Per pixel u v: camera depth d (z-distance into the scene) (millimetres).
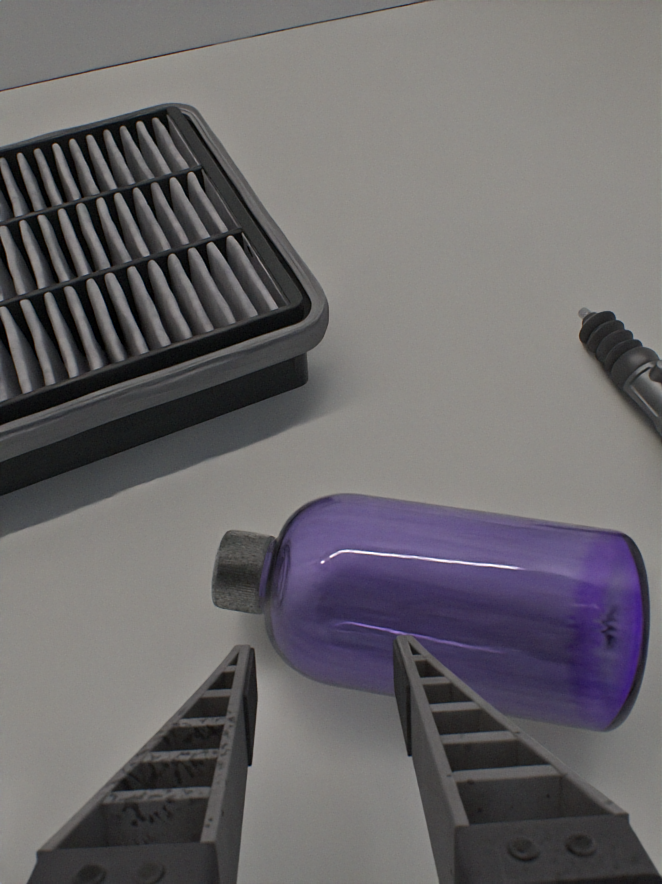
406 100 487
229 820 127
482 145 452
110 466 310
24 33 491
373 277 379
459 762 136
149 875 104
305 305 308
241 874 217
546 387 330
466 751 136
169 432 318
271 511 294
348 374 338
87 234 336
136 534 289
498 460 307
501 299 366
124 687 252
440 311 362
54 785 233
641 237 394
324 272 382
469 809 125
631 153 443
